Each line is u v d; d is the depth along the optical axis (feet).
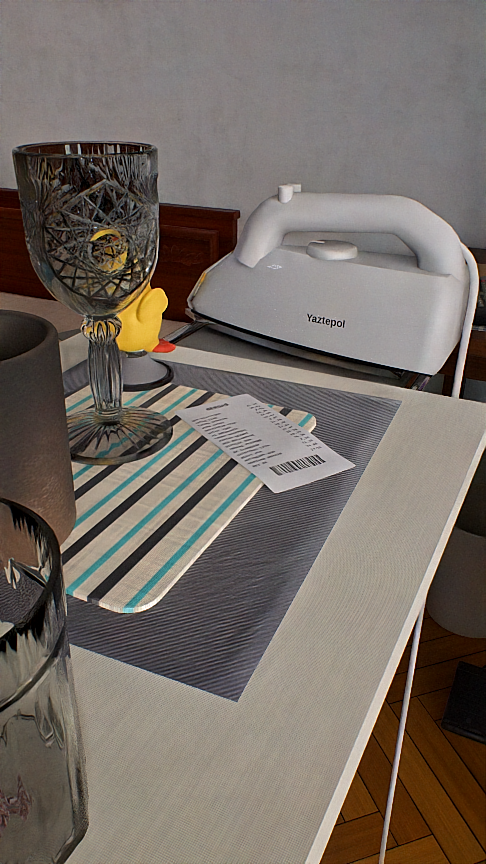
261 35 4.693
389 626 0.939
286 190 1.837
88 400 1.545
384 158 4.664
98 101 5.429
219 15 4.761
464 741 4.078
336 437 1.415
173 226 5.383
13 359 0.891
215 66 4.915
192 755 0.761
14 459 0.937
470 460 1.341
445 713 4.131
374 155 4.684
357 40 4.446
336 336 1.819
